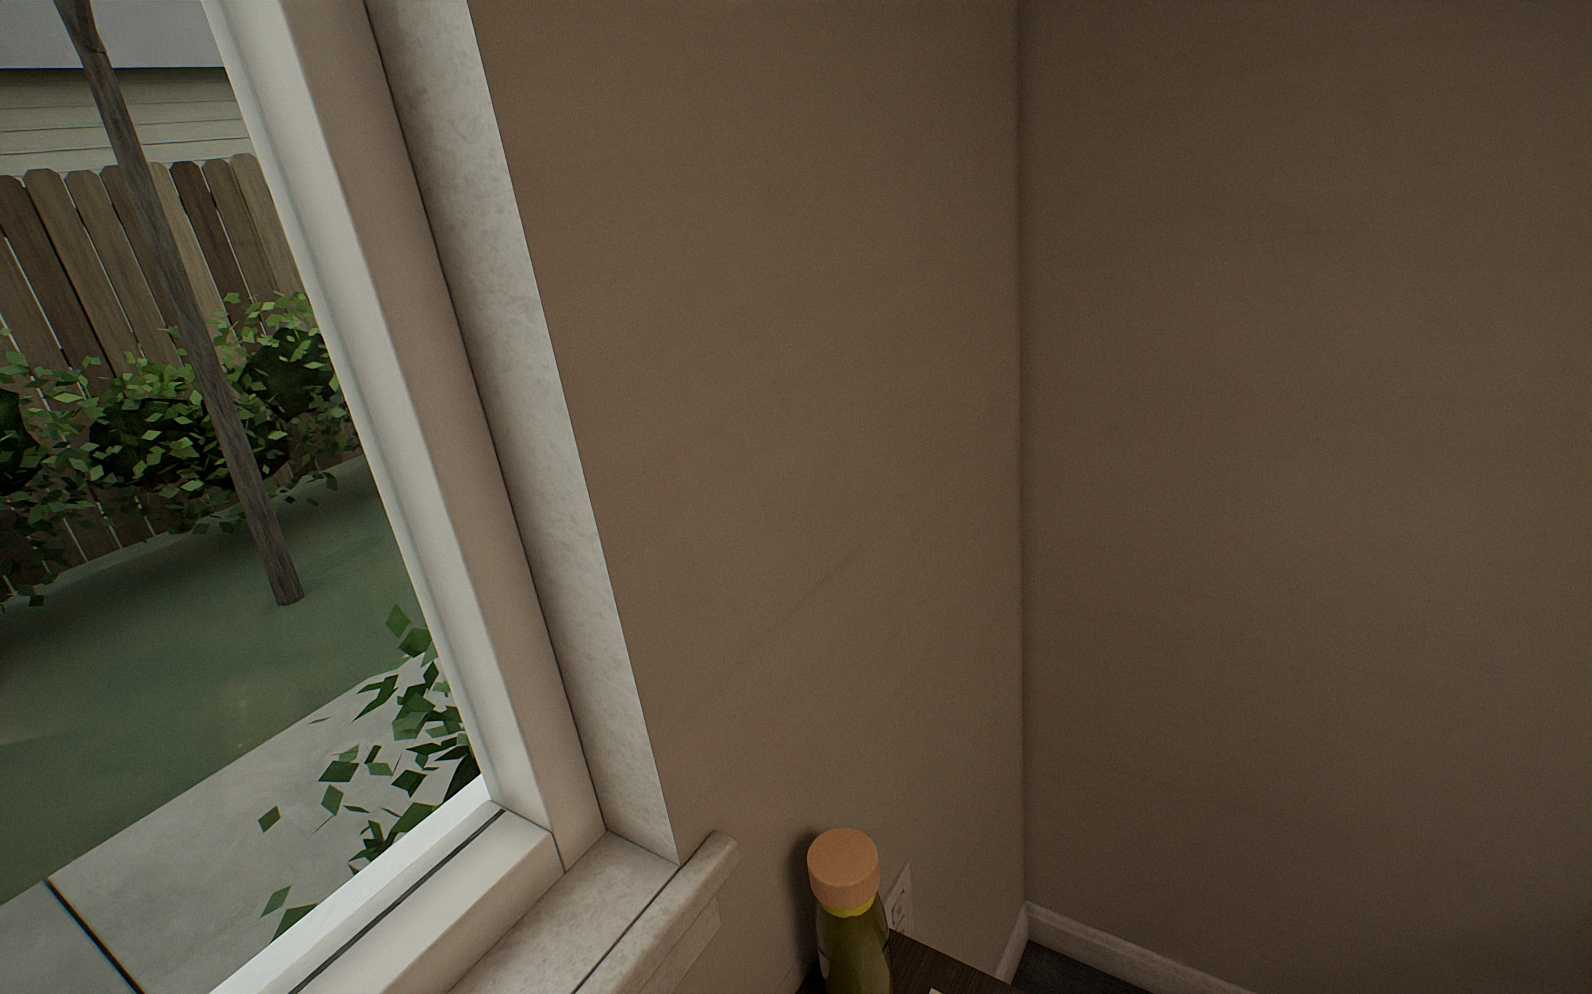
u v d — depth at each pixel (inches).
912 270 31.08
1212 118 34.50
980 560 42.15
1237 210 35.35
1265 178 34.33
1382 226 32.84
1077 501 45.00
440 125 16.13
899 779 36.47
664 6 18.51
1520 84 29.09
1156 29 34.32
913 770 37.80
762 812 26.68
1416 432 35.04
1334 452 37.08
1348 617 39.64
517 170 15.78
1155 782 49.69
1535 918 40.56
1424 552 36.72
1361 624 39.44
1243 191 34.95
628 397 19.10
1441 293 32.68
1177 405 40.01
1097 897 56.16
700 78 19.82
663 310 19.74
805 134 23.90
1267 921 49.32
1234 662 43.78
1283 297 35.72
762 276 22.98
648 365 19.53
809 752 28.92
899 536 33.15
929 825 40.62
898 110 28.54
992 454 41.65
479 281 17.44
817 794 29.85
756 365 23.27
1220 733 45.95
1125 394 41.19
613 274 18.22
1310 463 37.81
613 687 21.20
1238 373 37.93
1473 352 32.88
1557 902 39.68
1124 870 53.86
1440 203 31.58
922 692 37.52
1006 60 36.51
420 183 17.20
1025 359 43.33
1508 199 30.48
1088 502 44.66
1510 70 29.09
